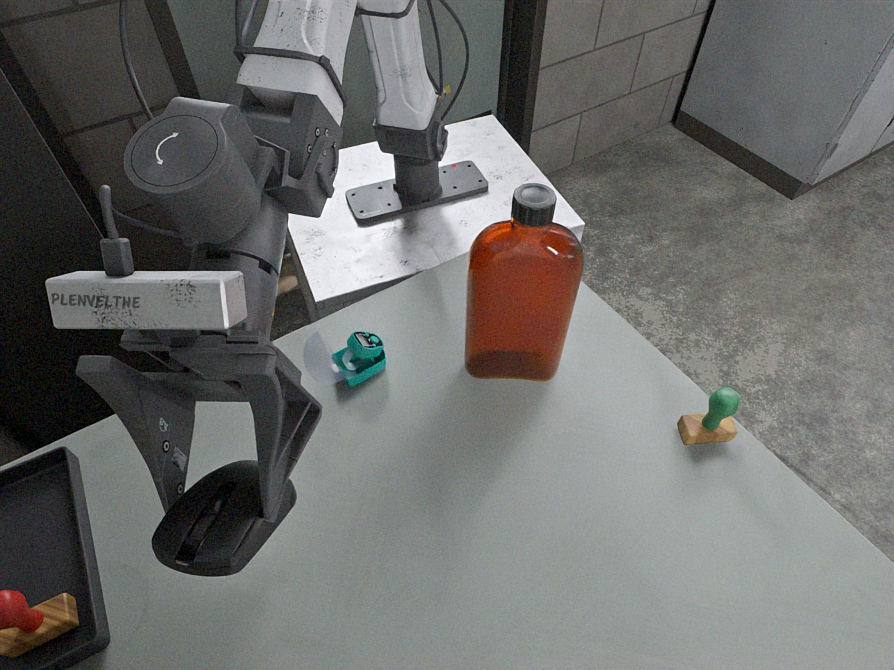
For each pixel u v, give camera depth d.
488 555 0.471
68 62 1.011
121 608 0.446
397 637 0.434
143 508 0.495
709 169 1.998
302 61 0.405
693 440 0.523
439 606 0.447
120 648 0.429
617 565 0.467
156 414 0.361
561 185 1.941
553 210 0.426
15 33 0.945
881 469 1.302
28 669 0.418
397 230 0.799
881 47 1.505
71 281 0.284
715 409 0.493
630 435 0.540
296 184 0.398
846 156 1.821
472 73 1.658
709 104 1.994
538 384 0.575
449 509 0.495
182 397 0.396
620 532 0.483
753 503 0.499
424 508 0.496
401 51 0.605
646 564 0.467
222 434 0.540
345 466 0.520
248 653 0.427
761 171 1.938
